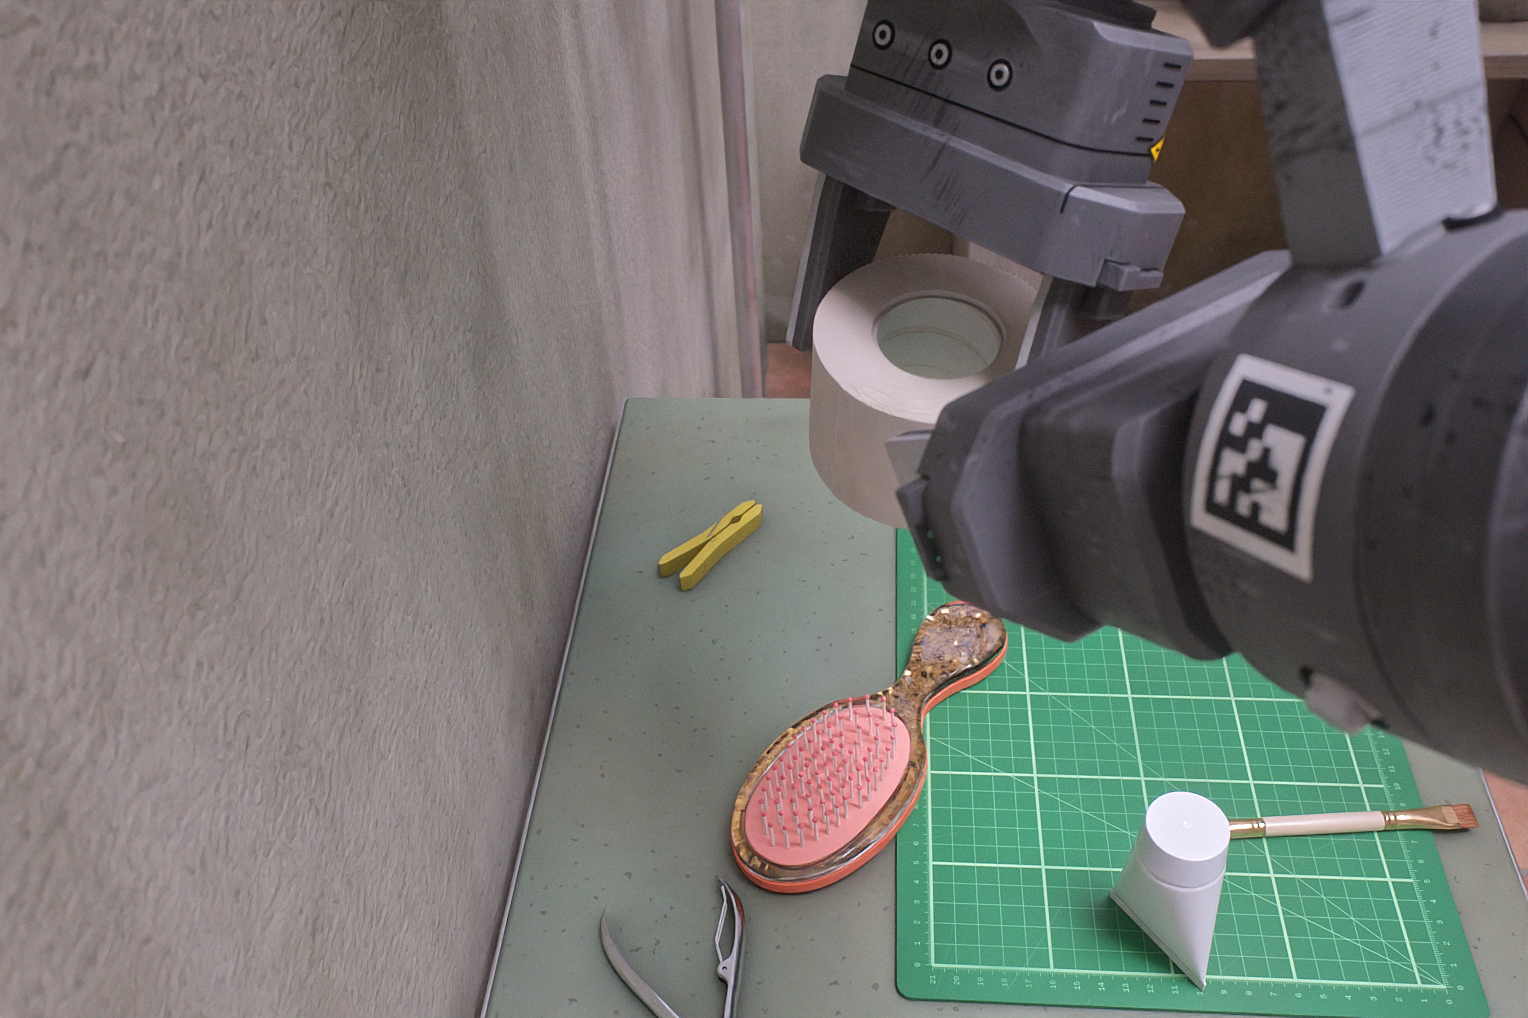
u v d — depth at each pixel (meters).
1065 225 0.363
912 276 0.448
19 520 0.283
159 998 0.342
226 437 0.373
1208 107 1.826
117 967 0.323
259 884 0.397
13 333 0.280
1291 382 0.212
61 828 0.300
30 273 0.286
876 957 0.596
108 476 0.316
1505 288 0.185
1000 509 0.286
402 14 0.503
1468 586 0.177
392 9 0.493
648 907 0.618
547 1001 0.588
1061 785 0.653
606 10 0.871
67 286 0.299
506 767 0.662
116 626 0.320
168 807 0.345
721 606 0.750
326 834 0.445
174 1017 0.350
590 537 0.848
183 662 0.351
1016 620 0.292
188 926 0.356
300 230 0.418
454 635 0.577
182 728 0.351
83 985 0.309
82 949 0.308
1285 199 0.226
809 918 0.611
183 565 0.351
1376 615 0.196
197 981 0.361
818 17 1.780
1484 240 0.200
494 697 0.639
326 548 0.442
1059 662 0.707
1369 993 0.571
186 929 0.355
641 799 0.661
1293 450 0.208
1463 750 0.200
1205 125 1.843
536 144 0.701
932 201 0.388
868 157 0.401
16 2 0.280
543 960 0.602
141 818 0.332
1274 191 1.902
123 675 0.323
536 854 0.641
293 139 0.412
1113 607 0.275
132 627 0.327
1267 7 0.203
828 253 0.437
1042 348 0.386
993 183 0.373
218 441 0.368
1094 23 0.349
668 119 1.129
